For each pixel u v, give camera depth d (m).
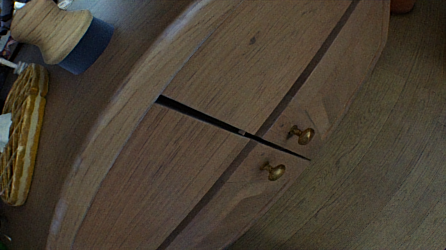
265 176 0.397
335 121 0.629
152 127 0.140
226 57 0.152
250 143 0.284
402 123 0.685
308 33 0.214
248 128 0.237
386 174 0.661
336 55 0.315
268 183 0.480
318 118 0.460
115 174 0.137
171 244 0.286
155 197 0.186
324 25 0.230
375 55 0.625
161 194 0.190
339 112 0.590
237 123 0.214
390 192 0.632
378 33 0.500
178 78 0.133
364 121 0.752
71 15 0.096
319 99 0.376
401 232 0.554
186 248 0.370
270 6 0.150
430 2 0.703
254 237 0.775
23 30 0.074
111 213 0.153
